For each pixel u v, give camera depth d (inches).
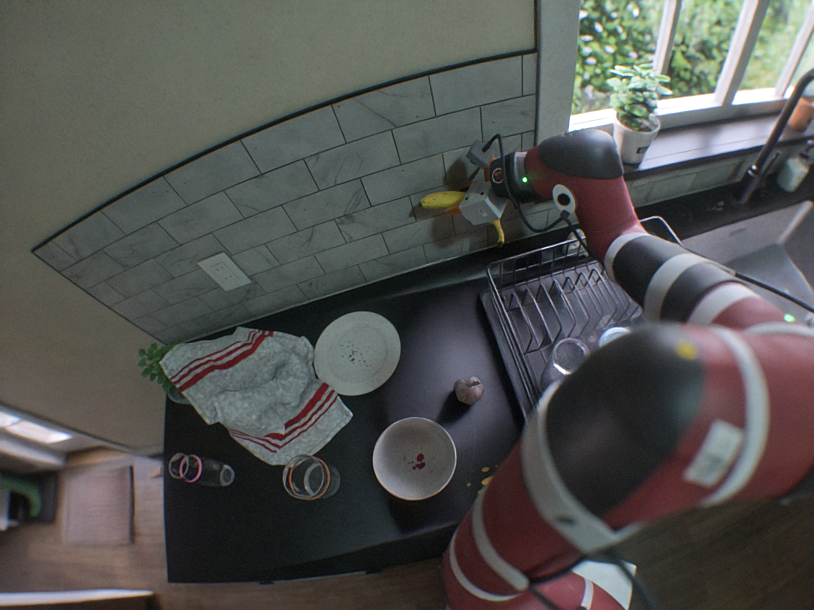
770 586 35.88
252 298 34.36
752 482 5.16
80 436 55.19
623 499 5.91
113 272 26.73
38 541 63.99
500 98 22.09
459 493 25.37
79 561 60.27
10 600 31.16
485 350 30.46
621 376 6.24
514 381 28.46
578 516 6.67
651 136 25.85
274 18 15.55
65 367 36.87
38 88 13.73
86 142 17.60
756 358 5.53
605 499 6.16
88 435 56.11
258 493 28.07
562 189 19.14
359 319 33.59
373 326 33.11
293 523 26.37
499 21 17.83
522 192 20.73
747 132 28.68
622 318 28.94
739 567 39.35
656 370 5.73
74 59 13.48
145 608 51.03
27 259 22.79
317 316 35.57
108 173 19.89
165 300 31.49
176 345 27.91
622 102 25.28
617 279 17.87
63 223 21.57
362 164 24.66
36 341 31.38
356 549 24.62
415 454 27.11
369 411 29.91
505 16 17.59
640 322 28.39
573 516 6.78
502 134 24.62
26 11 10.38
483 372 29.58
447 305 33.27
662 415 5.43
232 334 36.72
